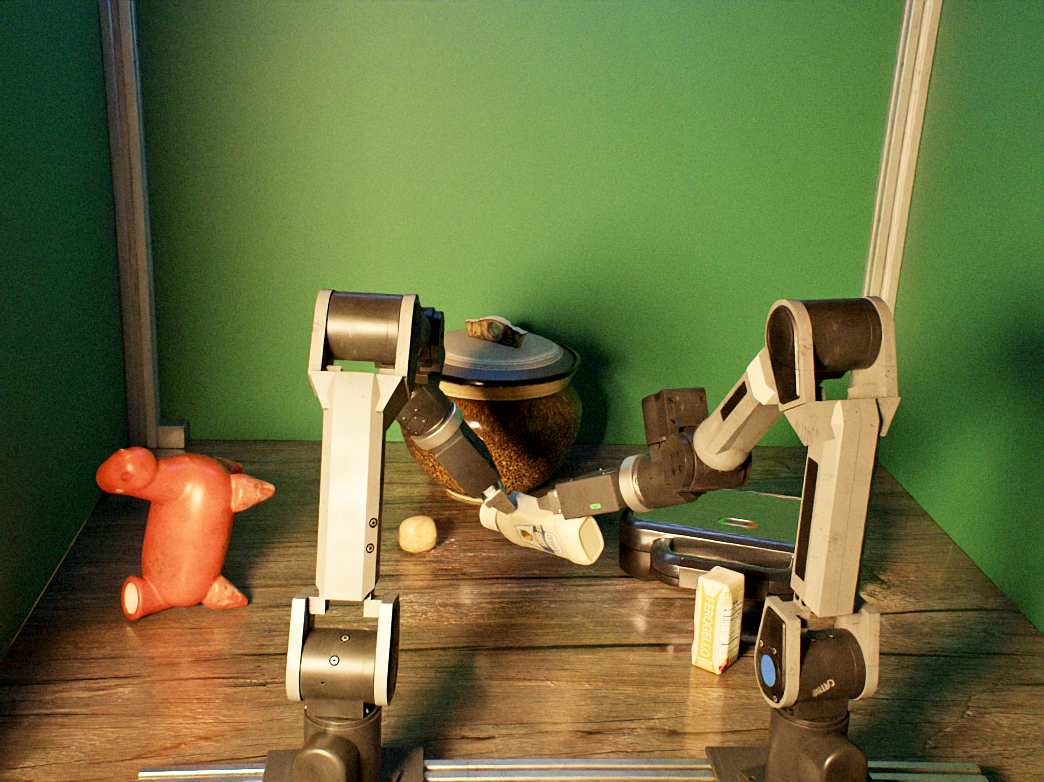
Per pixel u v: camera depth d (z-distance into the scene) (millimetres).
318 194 1933
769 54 1915
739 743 1305
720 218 1986
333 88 1887
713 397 2077
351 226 1951
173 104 1880
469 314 2006
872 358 1069
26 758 1247
